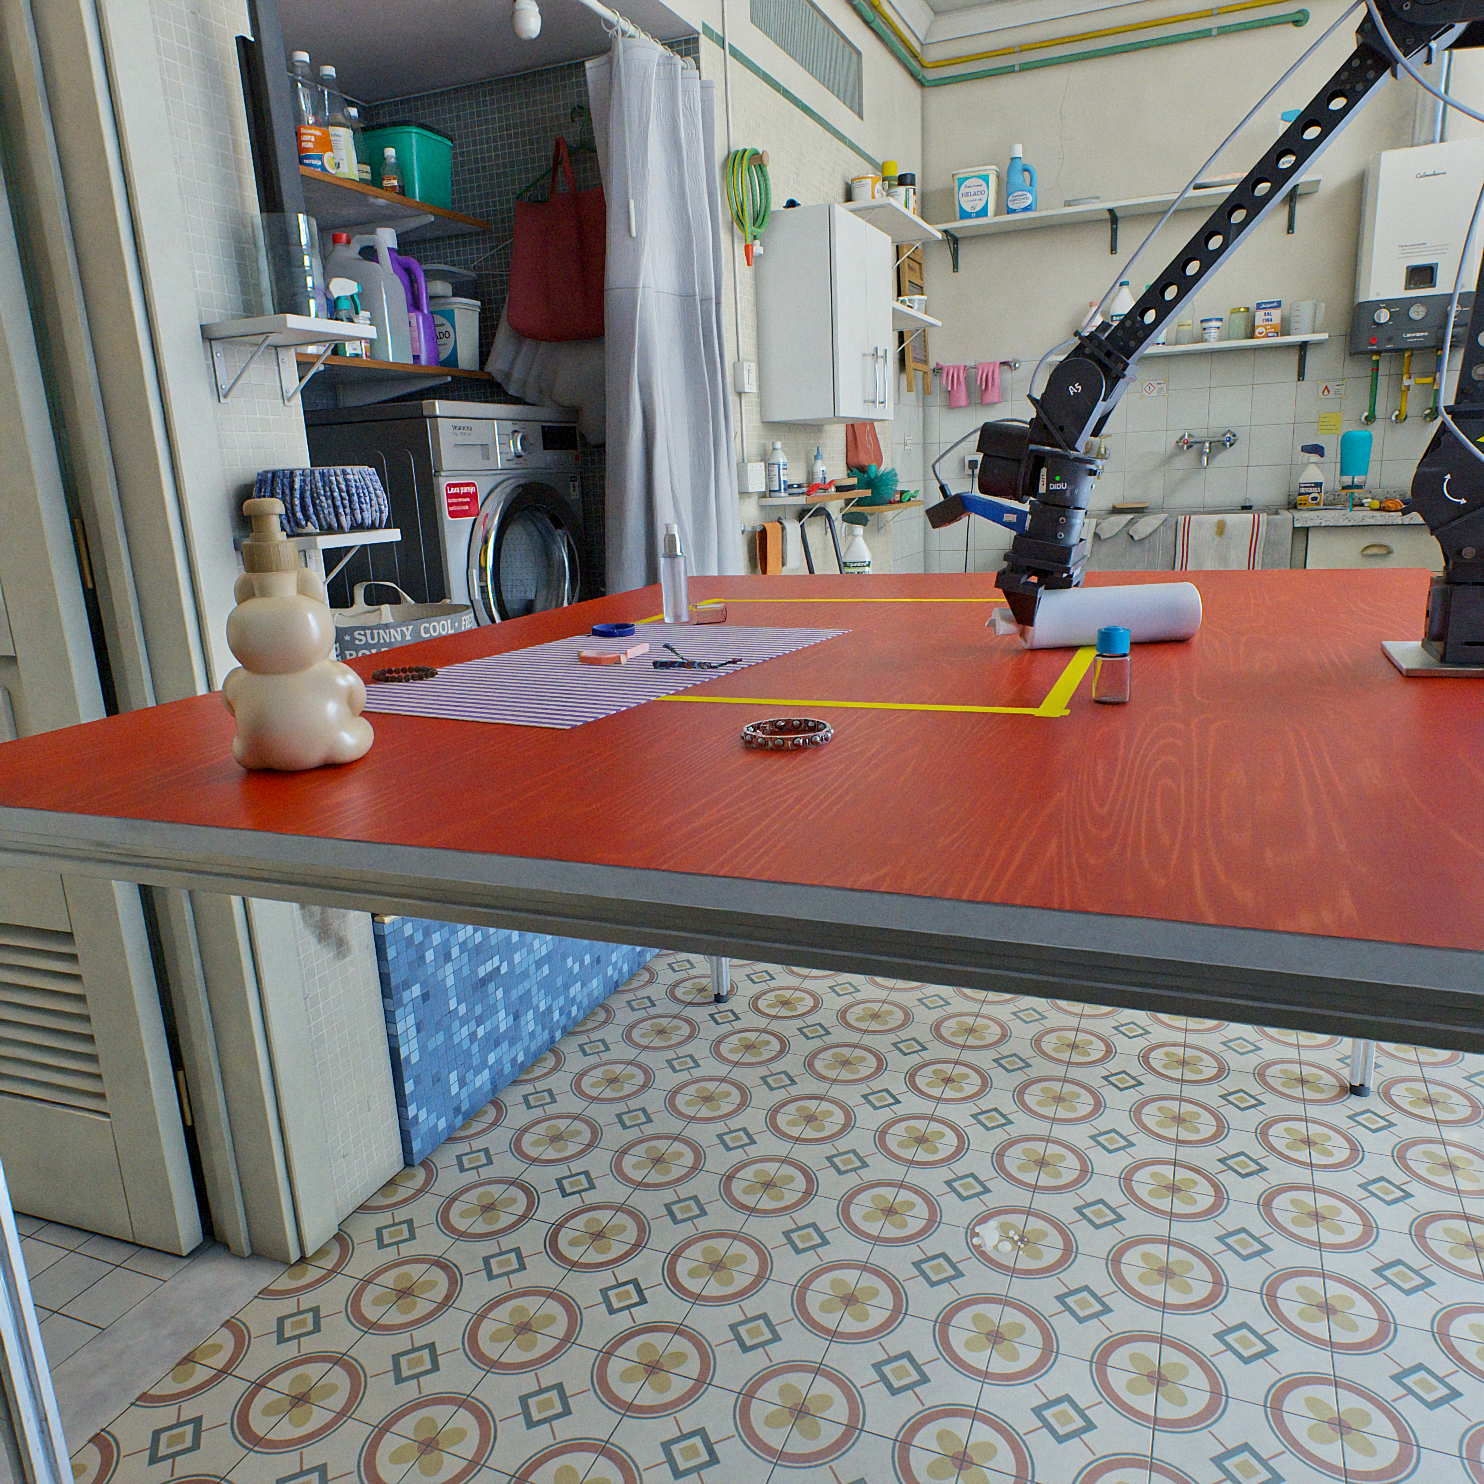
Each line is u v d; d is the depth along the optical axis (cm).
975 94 442.4
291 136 145.4
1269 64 403.3
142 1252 171.3
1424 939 45.9
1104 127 427.9
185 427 140.8
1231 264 422.4
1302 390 423.2
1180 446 443.1
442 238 309.1
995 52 433.0
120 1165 168.8
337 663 81.9
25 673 150.5
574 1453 132.4
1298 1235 163.2
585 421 296.0
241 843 69.1
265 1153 163.1
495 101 293.6
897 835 61.7
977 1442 131.3
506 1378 143.9
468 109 297.1
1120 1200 172.5
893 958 55.6
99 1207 173.2
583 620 161.9
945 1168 182.2
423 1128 190.9
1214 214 101.6
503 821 67.7
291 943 161.5
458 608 240.5
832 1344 146.9
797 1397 138.8
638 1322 152.3
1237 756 74.4
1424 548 379.7
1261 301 414.7
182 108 140.0
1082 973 52.8
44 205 134.8
